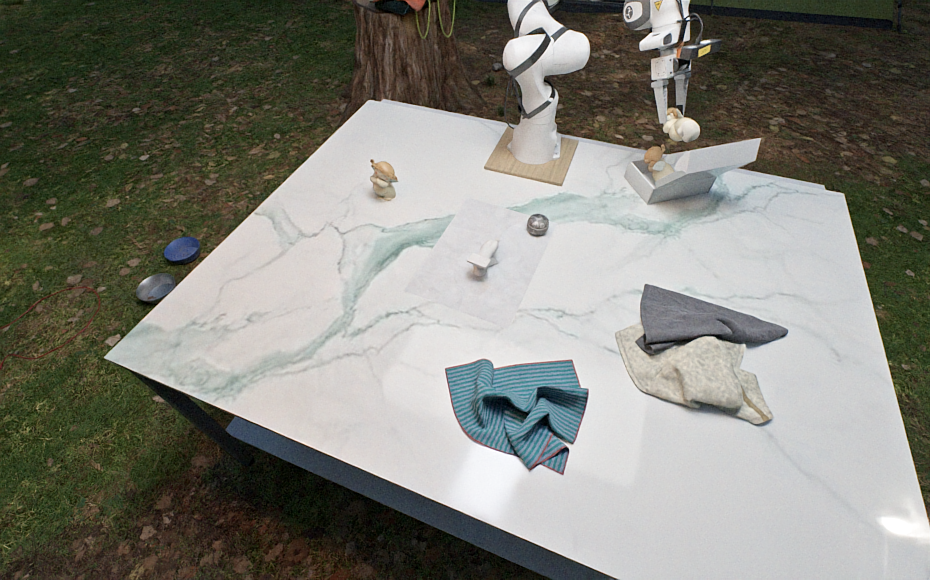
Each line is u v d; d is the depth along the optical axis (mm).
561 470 873
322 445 912
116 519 1557
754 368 1014
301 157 2951
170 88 3591
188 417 1314
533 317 1113
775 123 3155
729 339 1037
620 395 975
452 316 1117
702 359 964
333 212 1377
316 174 1503
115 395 1862
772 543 790
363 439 919
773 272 1200
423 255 1255
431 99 3030
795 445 901
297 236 1310
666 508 829
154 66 3856
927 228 2453
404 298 1156
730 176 1472
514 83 1294
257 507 1577
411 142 1621
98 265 2343
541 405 918
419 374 1014
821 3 4240
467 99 3286
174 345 1071
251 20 4502
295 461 1456
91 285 2254
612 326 1093
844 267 1208
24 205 2666
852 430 920
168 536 1520
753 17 4401
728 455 890
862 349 1043
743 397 958
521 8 1332
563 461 884
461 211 1373
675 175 1231
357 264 1235
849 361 1023
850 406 953
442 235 1306
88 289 2234
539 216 1270
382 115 1745
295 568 1459
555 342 1065
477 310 1128
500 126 1685
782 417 939
